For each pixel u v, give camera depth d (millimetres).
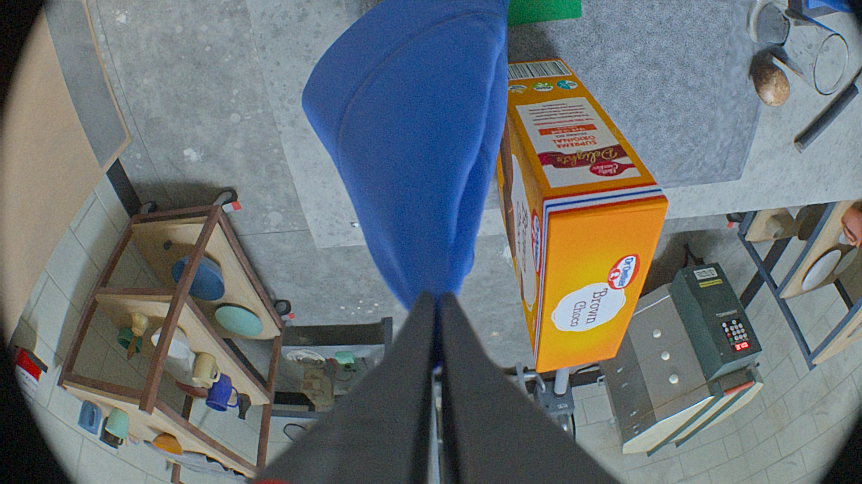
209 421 1692
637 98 331
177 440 880
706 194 421
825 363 1350
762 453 1738
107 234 1173
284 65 297
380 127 114
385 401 51
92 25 862
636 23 282
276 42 282
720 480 1850
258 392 1406
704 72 311
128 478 947
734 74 309
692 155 376
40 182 708
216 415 1778
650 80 318
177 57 1032
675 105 336
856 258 1190
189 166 1319
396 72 125
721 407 1405
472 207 116
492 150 136
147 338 1138
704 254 1878
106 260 1153
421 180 97
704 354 1328
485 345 2253
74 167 868
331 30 282
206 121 1207
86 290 1013
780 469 1505
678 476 1961
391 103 116
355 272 1762
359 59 145
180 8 924
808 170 402
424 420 60
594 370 2652
